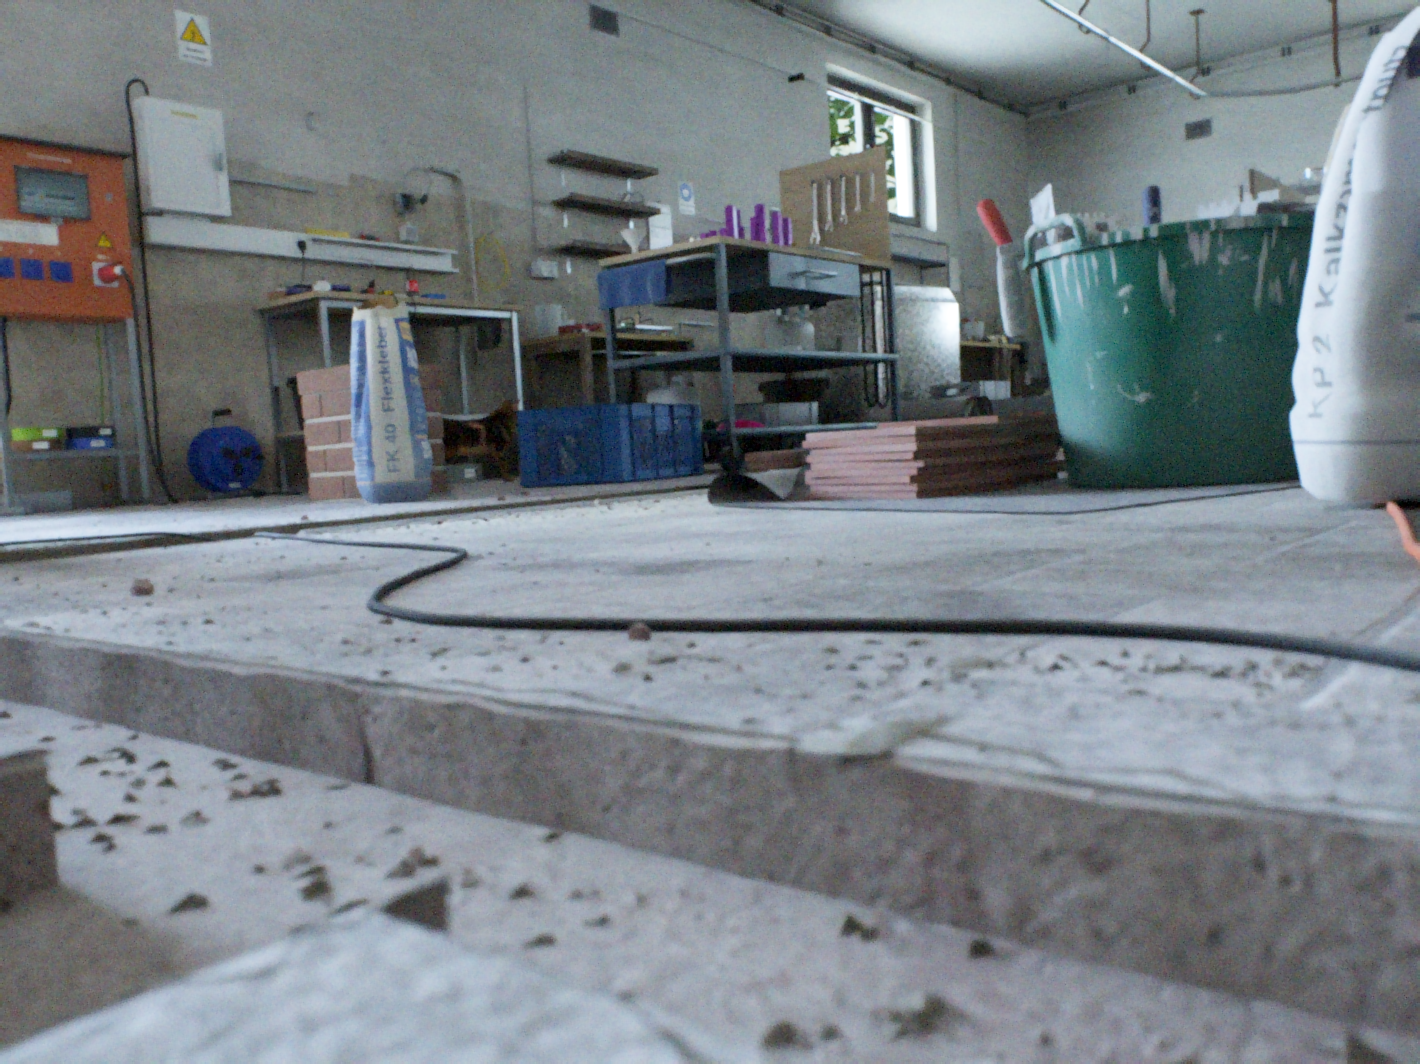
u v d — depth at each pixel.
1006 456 1.855
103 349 4.815
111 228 4.547
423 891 0.274
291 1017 0.209
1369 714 0.373
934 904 0.352
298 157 5.492
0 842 0.421
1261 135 10.189
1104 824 0.316
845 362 4.926
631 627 0.604
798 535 1.225
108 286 4.535
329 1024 0.206
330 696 0.556
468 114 6.259
